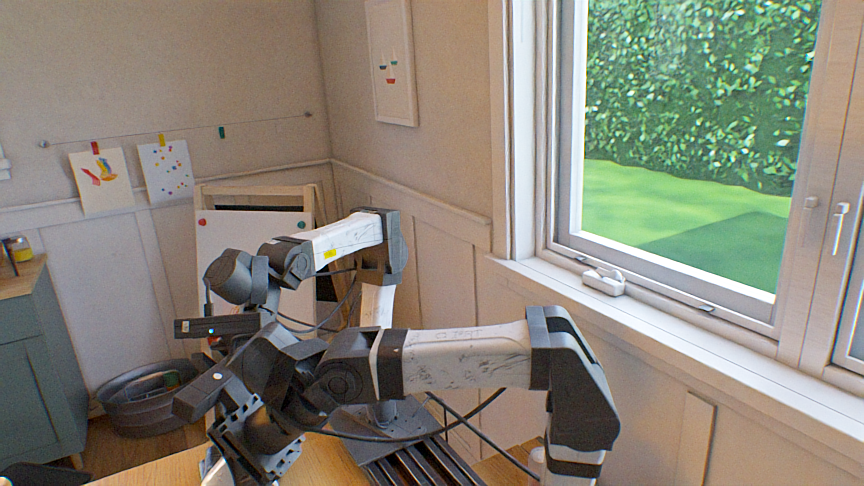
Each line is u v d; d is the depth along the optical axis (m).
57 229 2.289
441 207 1.827
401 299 2.362
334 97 2.573
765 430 0.944
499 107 1.409
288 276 0.812
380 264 1.028
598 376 0.533
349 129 2.485
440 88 1.686
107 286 2.445
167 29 2.288
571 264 1.423
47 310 2.116
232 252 0.765
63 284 2.356
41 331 1.967
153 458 2.257
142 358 2.606
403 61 1.824
